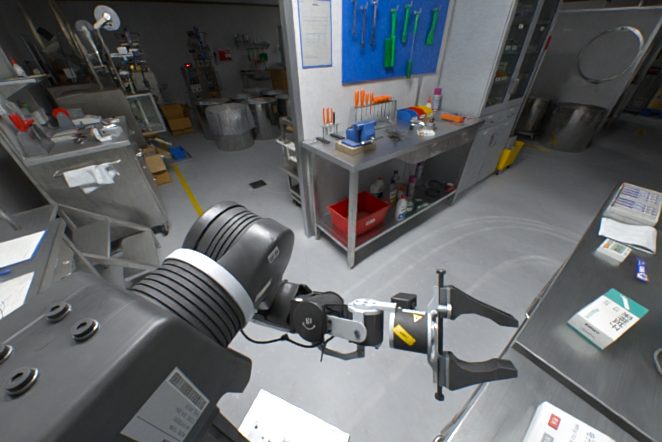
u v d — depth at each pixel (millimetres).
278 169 3326
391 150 1443
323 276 1780
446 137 1718
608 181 2889
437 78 2180
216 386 197
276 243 243
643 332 547
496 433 413
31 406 105
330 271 1818
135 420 132
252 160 3611
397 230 2196
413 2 1622
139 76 5267
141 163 2046
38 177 1518
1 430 98
